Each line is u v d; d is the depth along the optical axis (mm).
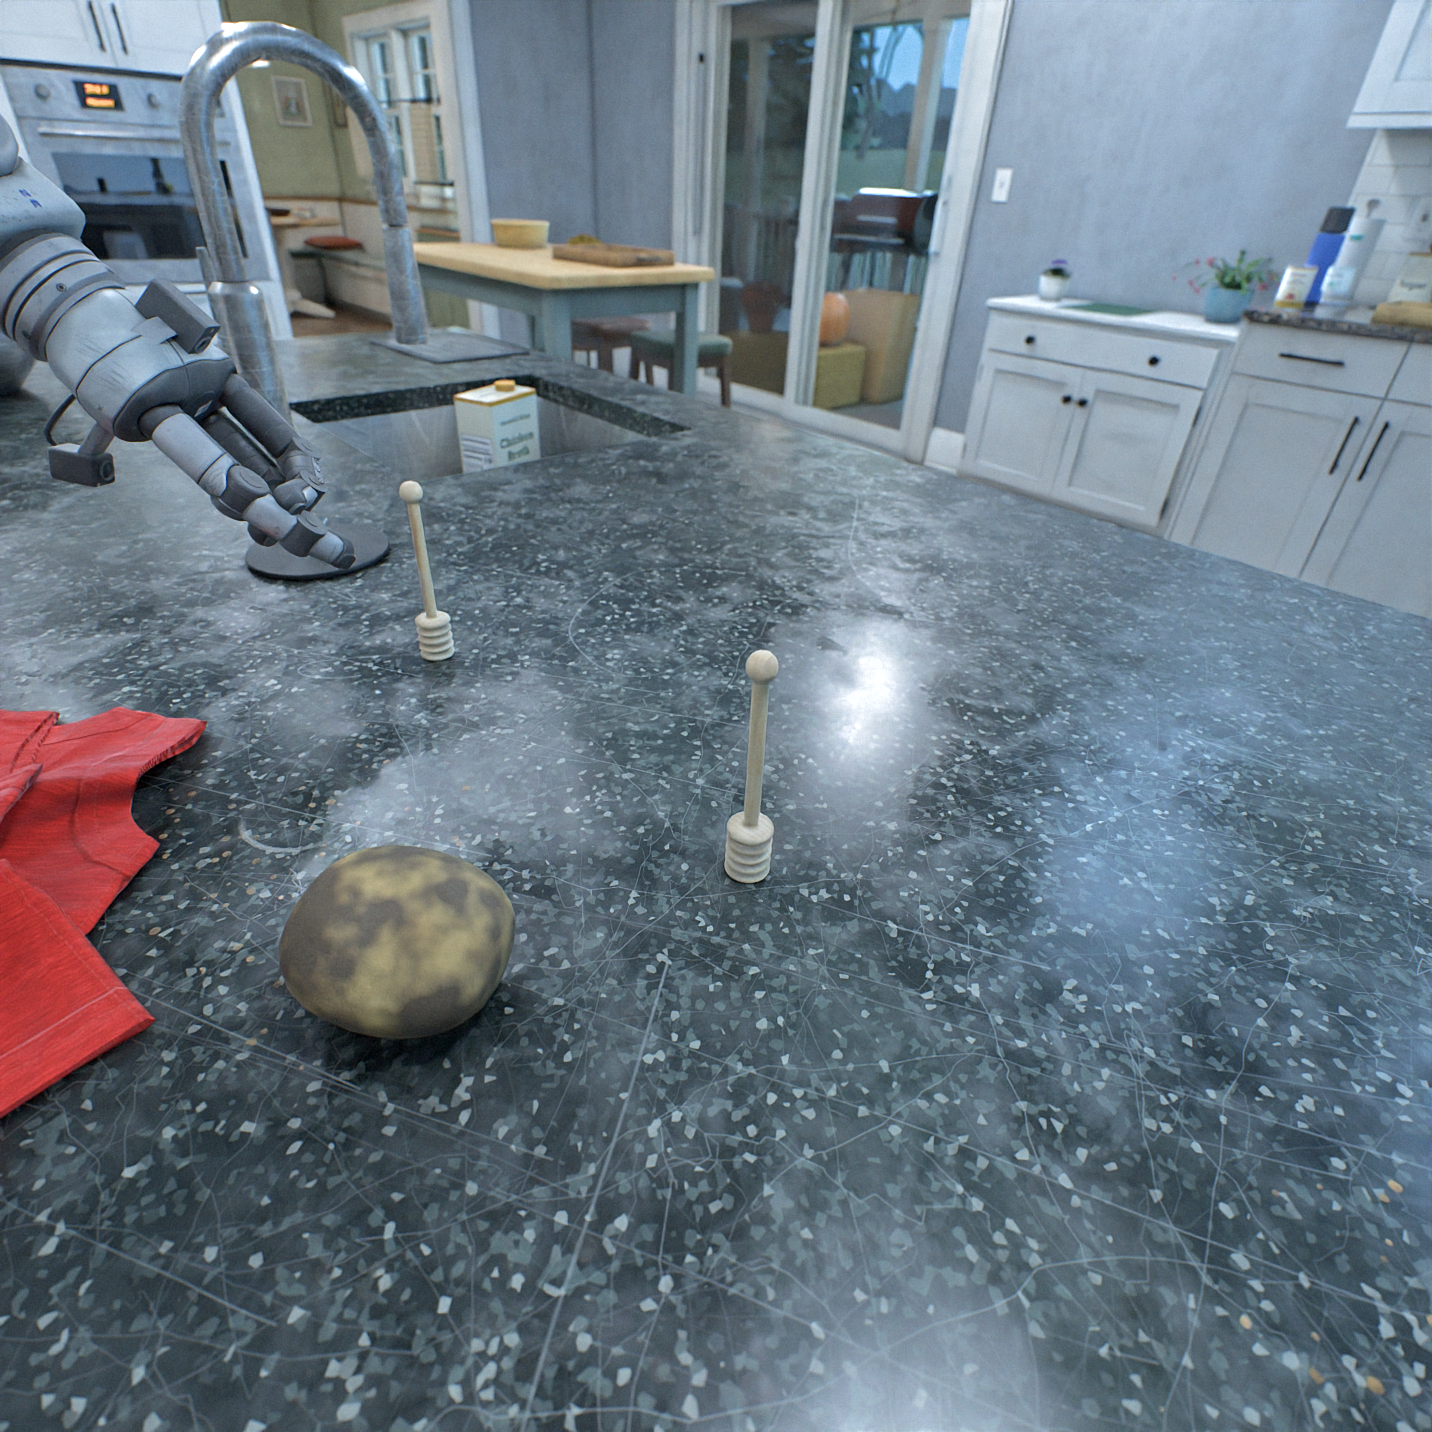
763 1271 227
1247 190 2770
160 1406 197
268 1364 205
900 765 428
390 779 401
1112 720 473
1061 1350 214
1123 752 446
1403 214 2503
